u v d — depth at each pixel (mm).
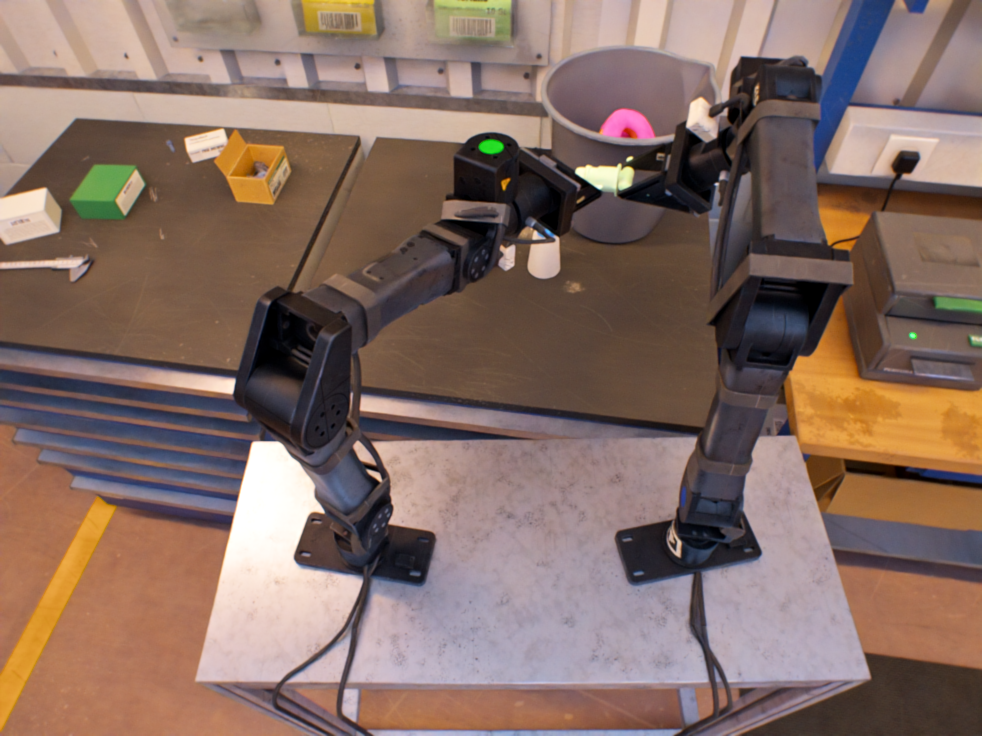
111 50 1485
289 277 1241
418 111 1448
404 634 817
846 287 560
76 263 1277
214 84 1474
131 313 1199
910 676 1610
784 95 650
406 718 1601
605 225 1208
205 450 1346
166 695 1646
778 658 785
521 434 1069
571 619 822
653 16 1202
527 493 927
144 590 1811
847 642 793
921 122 1135
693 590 831
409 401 1099
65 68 1507
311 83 1449
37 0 1375
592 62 1197
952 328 1021
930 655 1643
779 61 738
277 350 599
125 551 1881
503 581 853
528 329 1146
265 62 1449
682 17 1225
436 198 1367
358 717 1505
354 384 680
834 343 1134
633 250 1256
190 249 1298
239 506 929
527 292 1199
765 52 1251
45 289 1245
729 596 832
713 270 681
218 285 1235
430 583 855
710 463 719
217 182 1425
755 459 948
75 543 1899
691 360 1094
